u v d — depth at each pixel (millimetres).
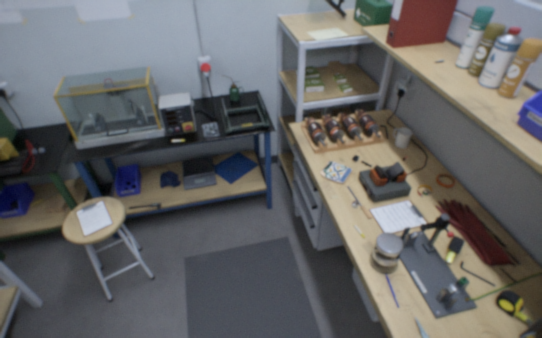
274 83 2583
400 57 1506
